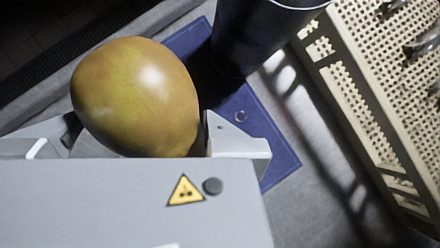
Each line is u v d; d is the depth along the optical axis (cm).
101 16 111.9
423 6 33.3
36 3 109.1
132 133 7.6
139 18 28.2
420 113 34.3
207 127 9.8
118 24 112.9
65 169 5.7
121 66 7.0
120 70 7.0
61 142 8.6
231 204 5.3
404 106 34.0
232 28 18.4
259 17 14.7
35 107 28.6
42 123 8.7
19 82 110.6
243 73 29.5
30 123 30.5
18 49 109.7
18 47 109.7
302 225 35.1
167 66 8.0
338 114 33.0
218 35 22.6
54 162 5.9
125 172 5.8
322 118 34.3
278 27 15.3
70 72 27.8
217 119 10.0
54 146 8.1
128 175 5.7
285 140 33.8
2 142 7.2
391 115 24.6
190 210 5.1
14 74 109.8
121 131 7.5
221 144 8.0
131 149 8.3
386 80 34.0
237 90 32.7
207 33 31.8
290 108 33.8
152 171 5.9
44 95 27.8
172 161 6.3
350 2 32.5
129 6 113.2
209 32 31.8
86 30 112.0
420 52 33.7
